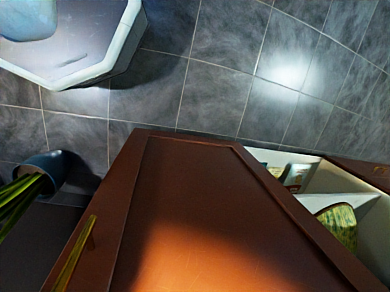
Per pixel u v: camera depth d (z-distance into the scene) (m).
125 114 0.700
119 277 0.153
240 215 0.293
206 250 0.210
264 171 0.487
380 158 1.215
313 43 0.688
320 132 0.935
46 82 0.375
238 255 0.209
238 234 0.248
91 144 0.728
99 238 0.183
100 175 0.806
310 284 0.177
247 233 0.252
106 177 0.304
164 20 0.567
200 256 0.200
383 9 0.658
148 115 0.720
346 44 0.714
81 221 0.198
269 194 0.380
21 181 0.484
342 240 0.437
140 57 0.612
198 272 0.178
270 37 0.652
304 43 0.683
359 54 0.749
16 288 0.390
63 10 0.316
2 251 0.464
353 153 1.097
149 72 0.644
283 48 0.681
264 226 0.273
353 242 0.438
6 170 0.700
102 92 0.642
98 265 0.153
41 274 0.444
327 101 0.845
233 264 0.195
